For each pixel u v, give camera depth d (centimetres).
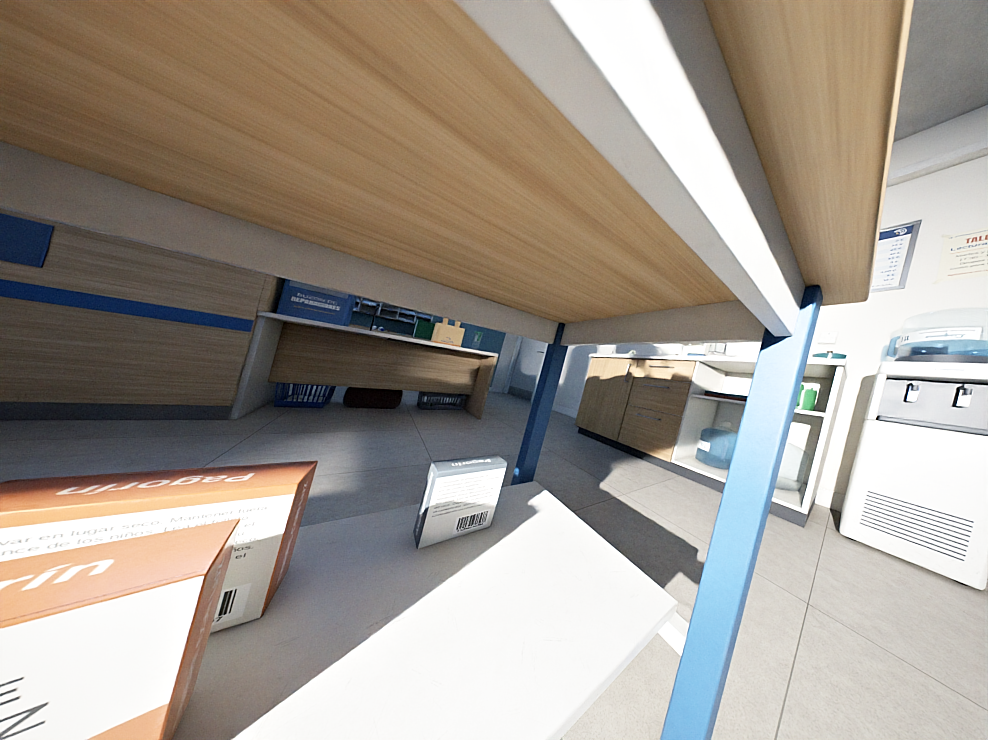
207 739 17.2
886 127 12.0
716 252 14.1
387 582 30.7
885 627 54.7
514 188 19.5
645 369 159.6
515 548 39.7
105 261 94.5
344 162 19.4
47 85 16.4
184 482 22.6
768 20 9.1
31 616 11.5
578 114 7.8
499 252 30.8
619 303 43.6
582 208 20.7
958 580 73.8
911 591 68.0
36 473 64.1
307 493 29.6
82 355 94.6
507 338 432.3
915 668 46.4
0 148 23.1
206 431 103.9
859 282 25.7
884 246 124.6
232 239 31.9
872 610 59.1
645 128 8.1
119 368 99.7
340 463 93.2
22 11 12.3
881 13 8.6
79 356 94.3
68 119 19.1
